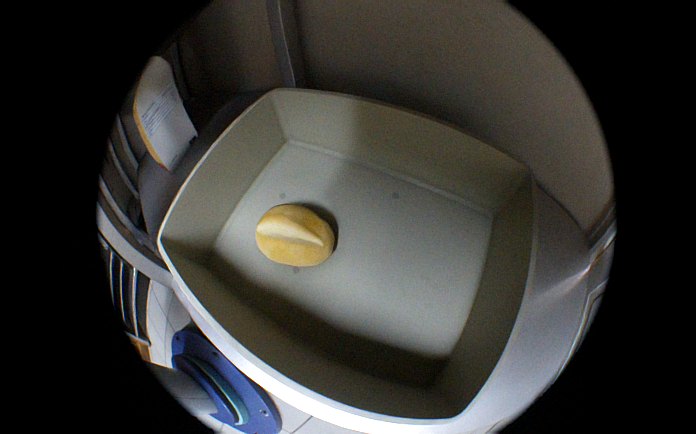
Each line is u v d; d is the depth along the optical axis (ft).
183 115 1.098
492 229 0.876
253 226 0.972
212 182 0.807
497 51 0.564
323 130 1.036
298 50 1.084
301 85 1.346
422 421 0.259
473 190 0.884
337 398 0.344
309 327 0.752
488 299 0.622
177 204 0.632
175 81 1.751
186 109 1.996
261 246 0.809
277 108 1.002
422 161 0.912
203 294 0.527
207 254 0.888
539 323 0.609
